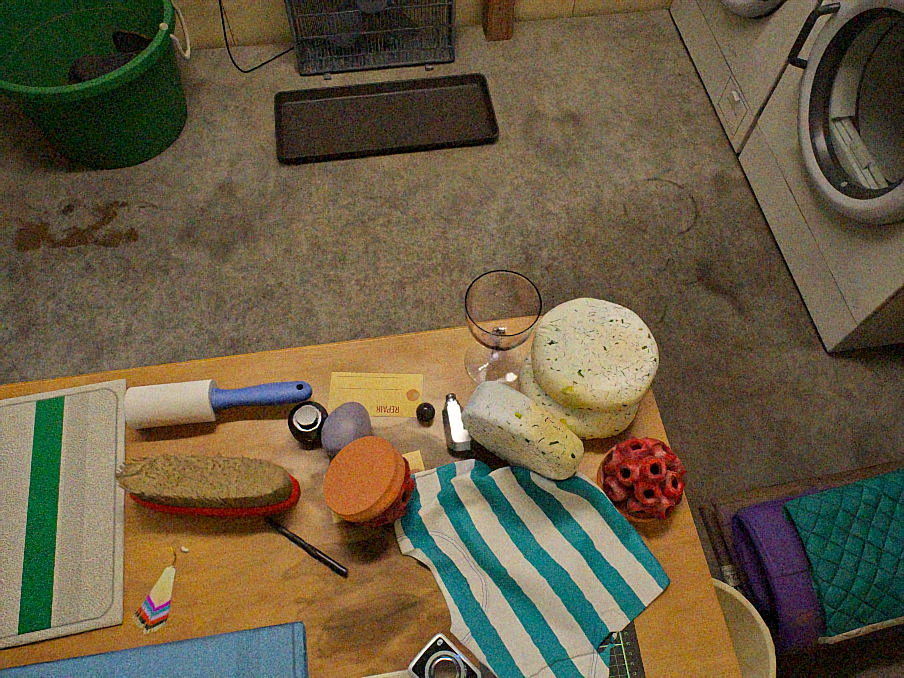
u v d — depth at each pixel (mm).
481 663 743
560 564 771
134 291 1891
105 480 828
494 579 778
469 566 787
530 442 721
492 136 2136
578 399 807
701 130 2220
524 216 2040
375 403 887
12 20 1981
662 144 2187
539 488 804
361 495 746
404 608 771
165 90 1987
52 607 760
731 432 1729
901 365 1828
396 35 2208
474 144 2166
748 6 1884
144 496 772
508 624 759
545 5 2411
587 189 2094
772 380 1800
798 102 1725
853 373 1814
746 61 2018
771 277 1954
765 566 1373
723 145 2191
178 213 2021
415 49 2266
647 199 2080
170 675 714
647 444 820
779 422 1744
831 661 1483
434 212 2041
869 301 1632
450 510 811
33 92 1742
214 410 850
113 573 778
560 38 2417
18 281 1899
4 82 1755
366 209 2041
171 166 2105
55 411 869
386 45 2235
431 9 2356
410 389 897
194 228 1996
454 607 769
